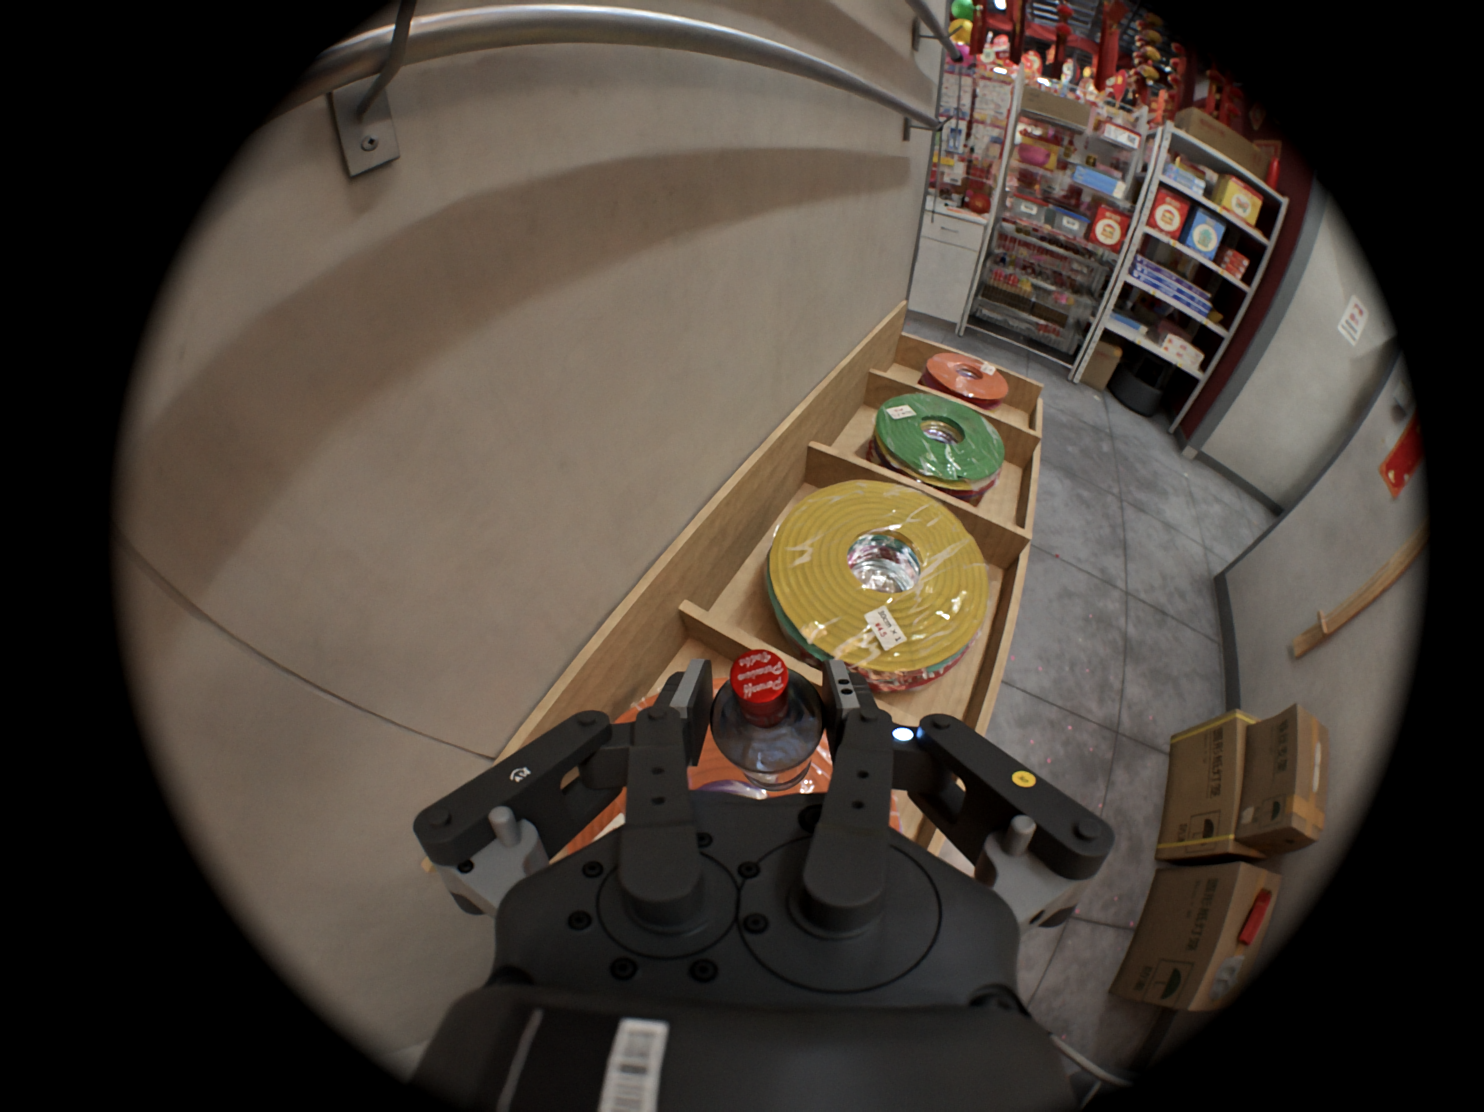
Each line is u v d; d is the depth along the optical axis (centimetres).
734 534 56.0
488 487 21.7
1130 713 98.3
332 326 9.9
